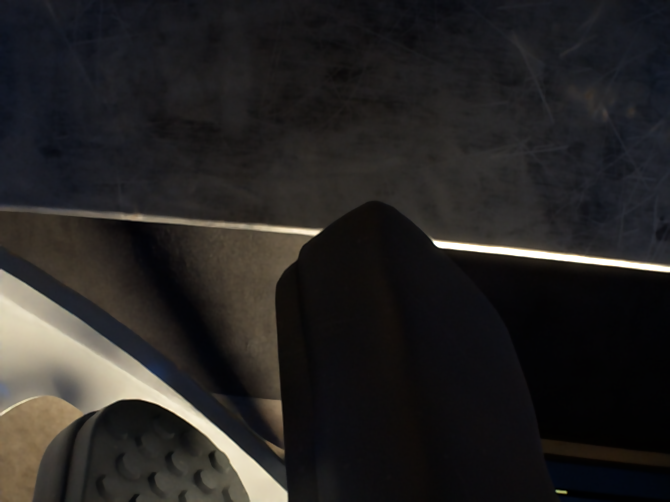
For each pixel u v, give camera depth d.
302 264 0.075
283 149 0.250
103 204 0.264
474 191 0.246
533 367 1.178
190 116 0.251
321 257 0.073
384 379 0.060
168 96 0.249
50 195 0.266
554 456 1.078
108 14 0.243
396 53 0.235
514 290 1.143
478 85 0.235
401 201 0.251
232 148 0.252
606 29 0.223
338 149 0.248
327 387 0.062
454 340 0.069
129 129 0.255
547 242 0.248
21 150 0.262
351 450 0.056
